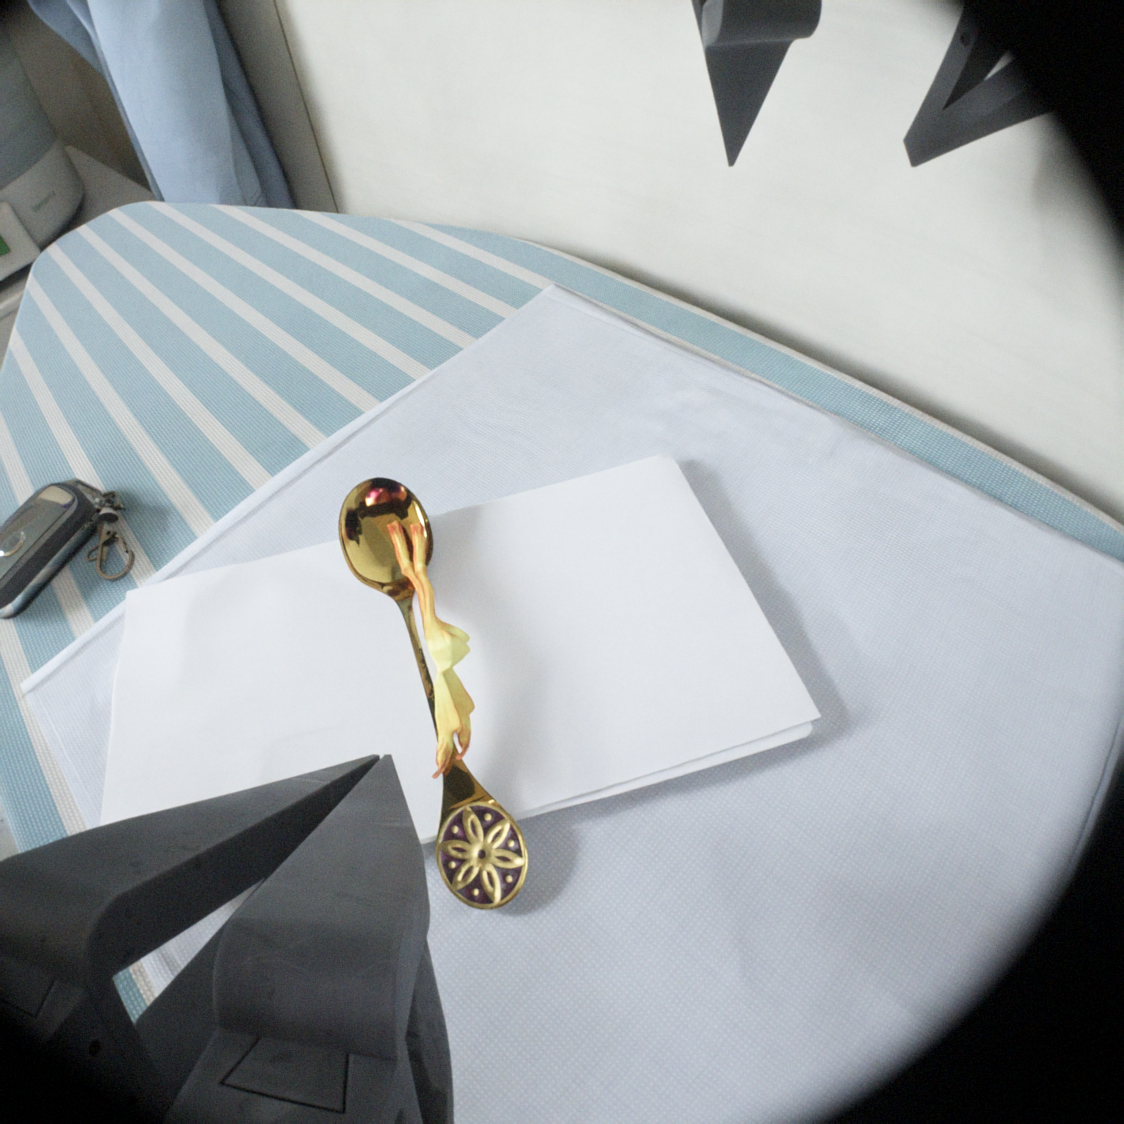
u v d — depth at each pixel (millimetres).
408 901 64
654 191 286
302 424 259
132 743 176
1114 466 194
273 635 192
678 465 218
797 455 213
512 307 291
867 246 225
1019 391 211
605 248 334
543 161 326
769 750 155
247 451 253
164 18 384
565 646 177
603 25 247
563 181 325
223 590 204
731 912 134
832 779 148
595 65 264
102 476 257
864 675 163
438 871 149
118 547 230
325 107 449
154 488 248
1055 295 181
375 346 286
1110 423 187
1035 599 167
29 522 227
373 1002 52
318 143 491
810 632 173
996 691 154
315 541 218
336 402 265
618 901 139
